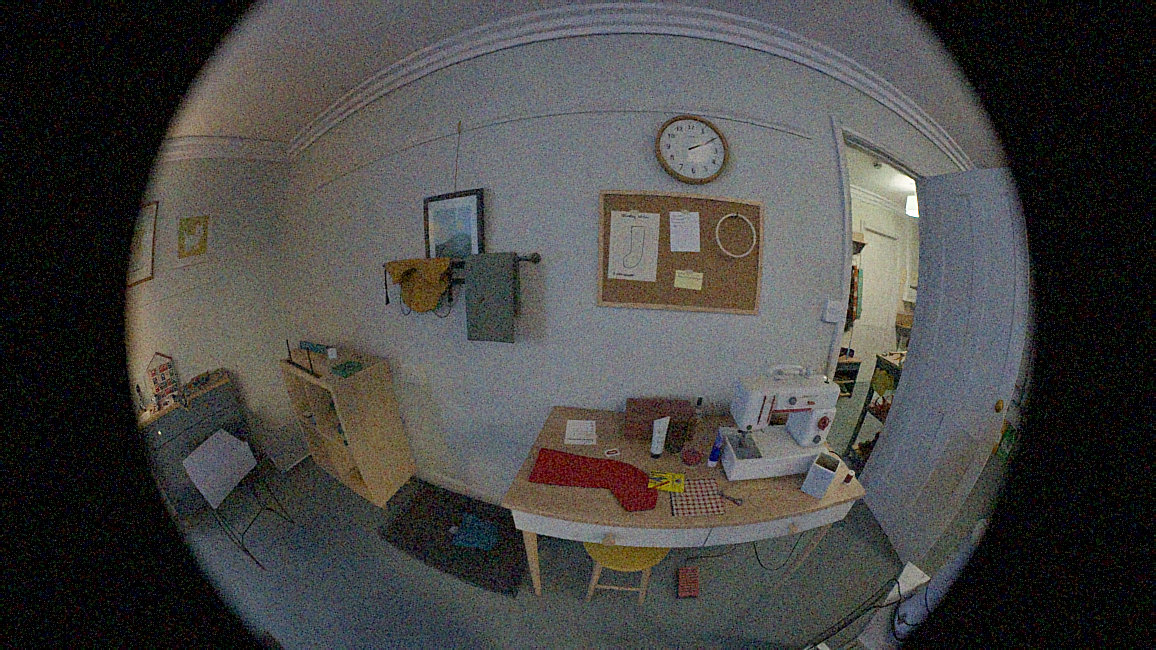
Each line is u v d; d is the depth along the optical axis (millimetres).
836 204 769
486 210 1035
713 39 690
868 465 1015
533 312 1088
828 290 853
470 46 826
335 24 352
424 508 1206
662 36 741
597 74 839
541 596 809
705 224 901
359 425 1018
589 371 1099
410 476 1335
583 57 826
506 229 1038
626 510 599
